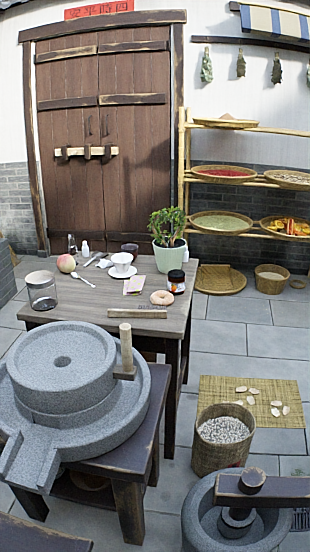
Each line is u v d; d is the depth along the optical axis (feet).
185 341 5.876
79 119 9.212
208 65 7.724
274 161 8.789
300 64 7.396
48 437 2.756
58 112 9.201
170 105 8.738
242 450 4.187
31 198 10.582
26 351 3.155
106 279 4.799
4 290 8.671
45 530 2.629
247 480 2.856
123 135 9.235
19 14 7.723
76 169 9.922
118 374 2.975
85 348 3.238
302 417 5.470
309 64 7.208
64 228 10.878
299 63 7.389
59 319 3.964
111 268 4.993
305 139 8.335
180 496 4.345
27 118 9.309
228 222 8.981
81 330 3.420
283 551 3.378
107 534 3.803
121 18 7.512
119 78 8.500
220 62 7.837
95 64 8.395
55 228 10.935
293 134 7.097
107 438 2.668
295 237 7.933
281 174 8.668
